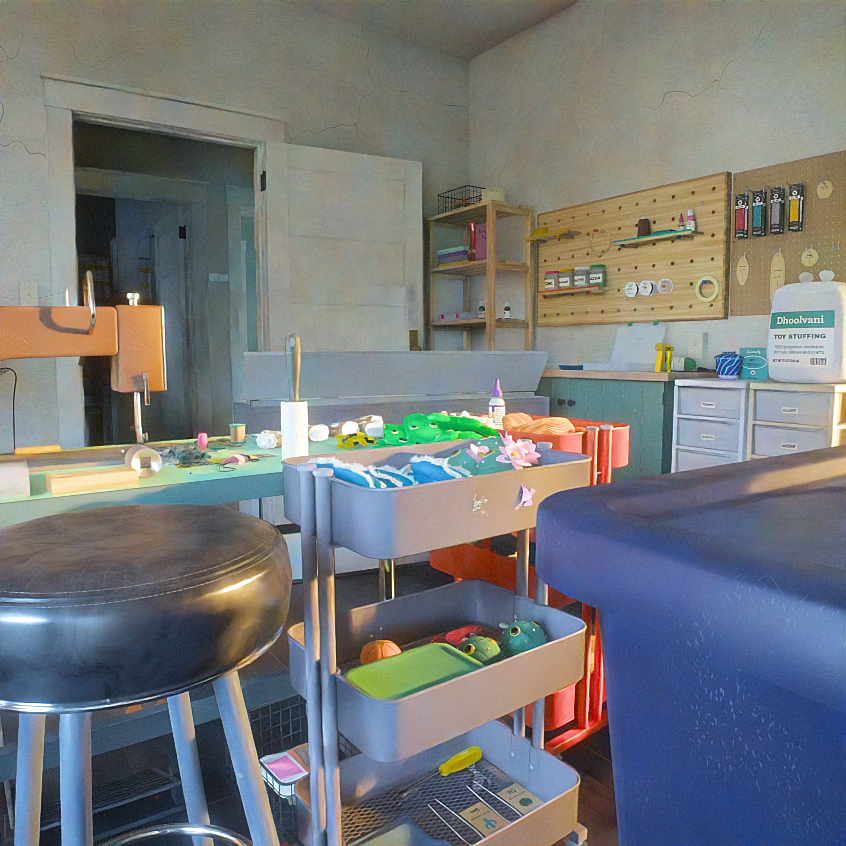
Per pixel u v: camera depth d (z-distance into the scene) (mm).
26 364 2816
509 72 3798
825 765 270
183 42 3072
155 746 1518
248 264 8831
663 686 344
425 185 3969
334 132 3585
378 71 3710
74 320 1104
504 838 981
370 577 2728
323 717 915
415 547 830
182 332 4799
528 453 1082
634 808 379
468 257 3717
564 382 3107
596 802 1323
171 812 1282
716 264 2807
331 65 3537
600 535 326
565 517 354
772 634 248
